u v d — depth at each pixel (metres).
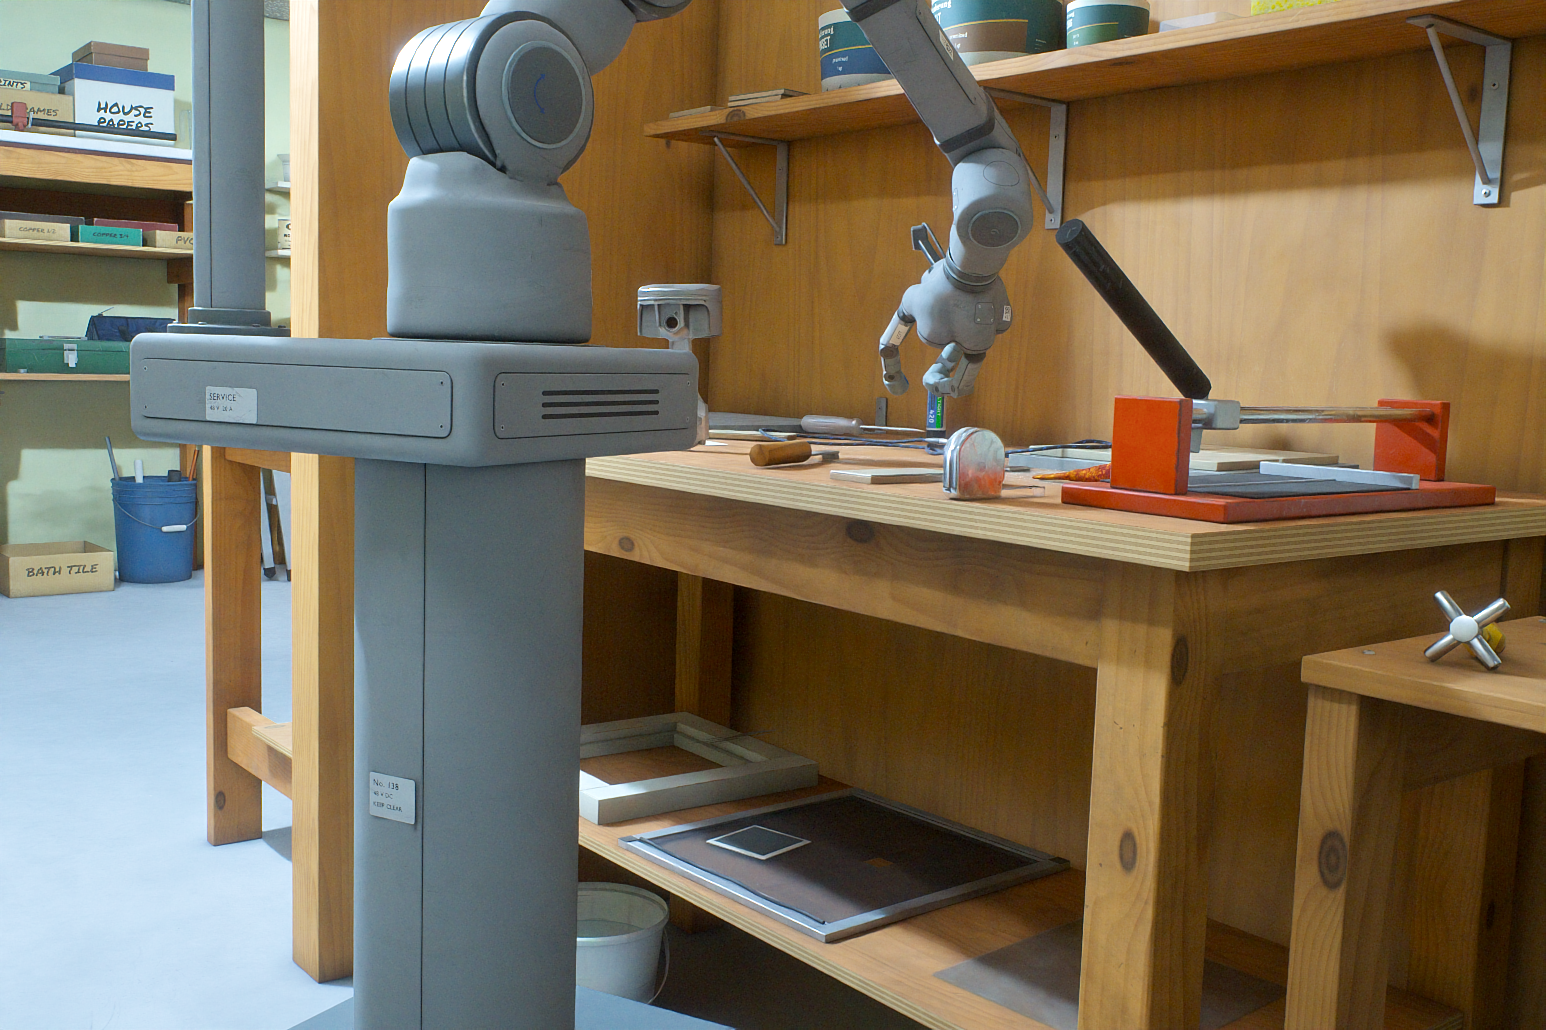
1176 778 1.068
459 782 1.082
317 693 2.102
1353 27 1.391
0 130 4.853
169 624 4.757
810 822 1.864
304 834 2.163
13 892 2.457
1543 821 1.429
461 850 1.087
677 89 2.358
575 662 1.139
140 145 5.117
